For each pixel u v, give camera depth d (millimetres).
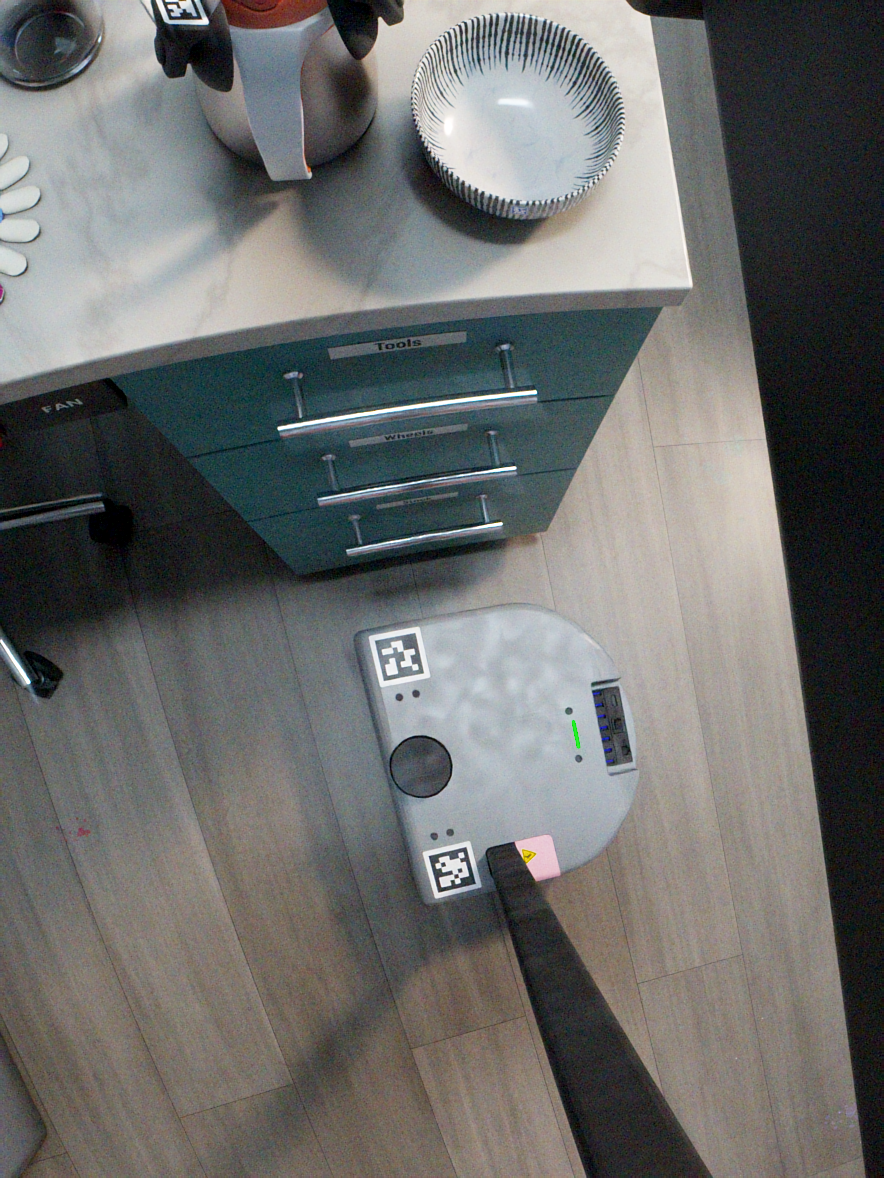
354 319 357
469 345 433
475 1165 1300
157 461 849
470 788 989
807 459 77
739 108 66
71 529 832
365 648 894
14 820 903
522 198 354
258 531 686
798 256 66
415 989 1184
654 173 377
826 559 79
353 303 348
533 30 303
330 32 243
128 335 312
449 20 311
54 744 899
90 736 915
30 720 878
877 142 51
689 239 999
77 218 282
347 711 1038
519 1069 1283
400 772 937
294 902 1082
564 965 501
